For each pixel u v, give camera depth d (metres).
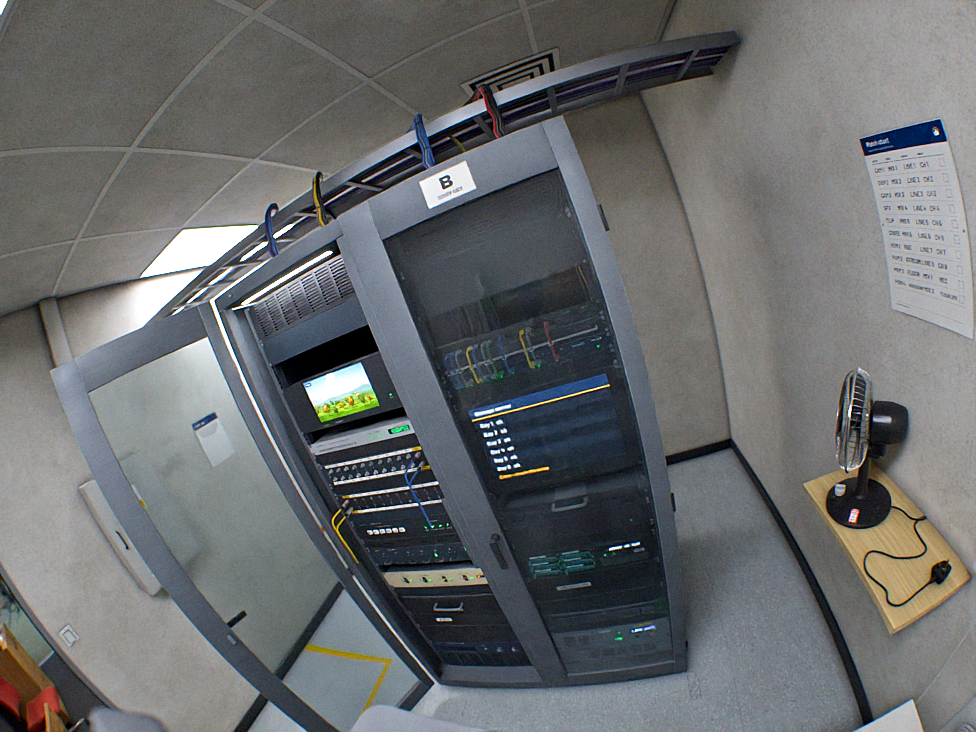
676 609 1.057
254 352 1.236
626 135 2.088
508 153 0.766
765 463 1.849
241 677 1.559
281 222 1.287
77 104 0.435
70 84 0.364
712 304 2.243
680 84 1.352
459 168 0.800
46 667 1.574
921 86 0.234
